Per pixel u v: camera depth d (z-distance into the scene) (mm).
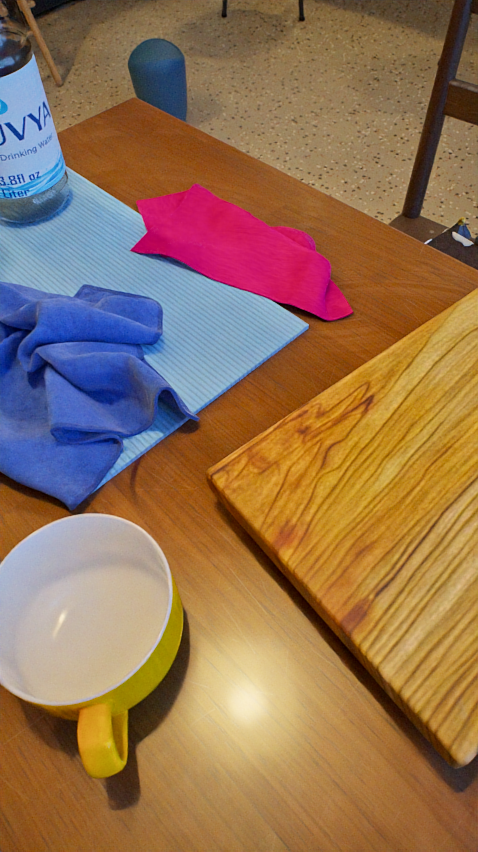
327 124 2135
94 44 2665
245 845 277
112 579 352
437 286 498
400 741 299
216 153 643
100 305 476
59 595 345
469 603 299
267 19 2728
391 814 281
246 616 341
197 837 280
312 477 348
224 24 2720
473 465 347
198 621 341
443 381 385
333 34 2591
